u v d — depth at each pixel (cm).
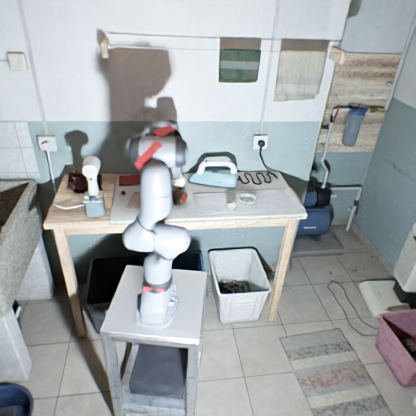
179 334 139.6
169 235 131.4
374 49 250.5
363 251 302.6
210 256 241.2
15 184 202.3
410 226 255.3
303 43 186.9
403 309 238.5
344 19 183.3
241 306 222.0
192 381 153.7
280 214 183.2
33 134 193.2
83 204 181.8
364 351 219.1
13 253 169.3
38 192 212.3
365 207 309.4
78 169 207.9
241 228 248.4
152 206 124.4
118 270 241.3
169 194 126.0
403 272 234.5
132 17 169.5
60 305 237.4
